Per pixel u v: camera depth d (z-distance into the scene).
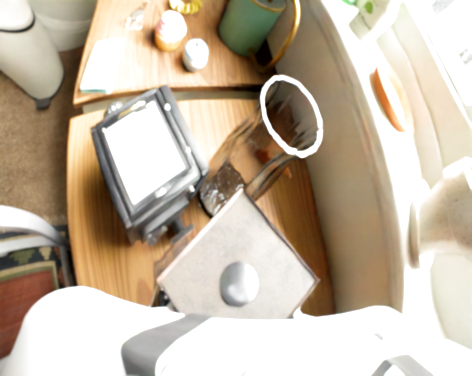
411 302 0.259
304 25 0.455
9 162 0.752
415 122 0.358
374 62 0.358
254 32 0.437
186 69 0.431
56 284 0.729
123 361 0.052
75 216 0.283
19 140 0.787
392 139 0.309
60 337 0.052
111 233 0.305
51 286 0.713
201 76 0.440
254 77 0.491
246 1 0.384
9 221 0.354
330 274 0.469
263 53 0.522
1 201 0.712
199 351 0.064
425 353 0.059
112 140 0.227
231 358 0.063
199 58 0.401
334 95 0.417
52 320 0.053
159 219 0.265
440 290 0.297
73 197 0.287
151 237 0.250
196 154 0.263
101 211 0.305
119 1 0.406
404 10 0.318
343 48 0.332
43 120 0.860
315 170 0.489
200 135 0.398
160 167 0.243
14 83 0.838
